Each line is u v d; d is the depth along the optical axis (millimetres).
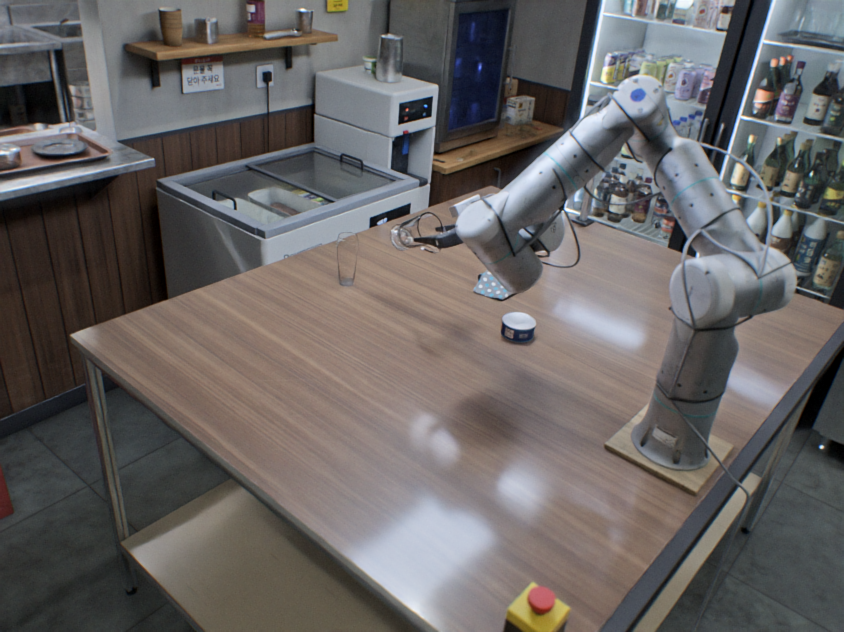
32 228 2461
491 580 1176
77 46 4708
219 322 1792
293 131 3194
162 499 2468
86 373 1745
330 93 3081
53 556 2230
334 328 1810
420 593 1144
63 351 2729
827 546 2524
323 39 2870
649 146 1465
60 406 2804
